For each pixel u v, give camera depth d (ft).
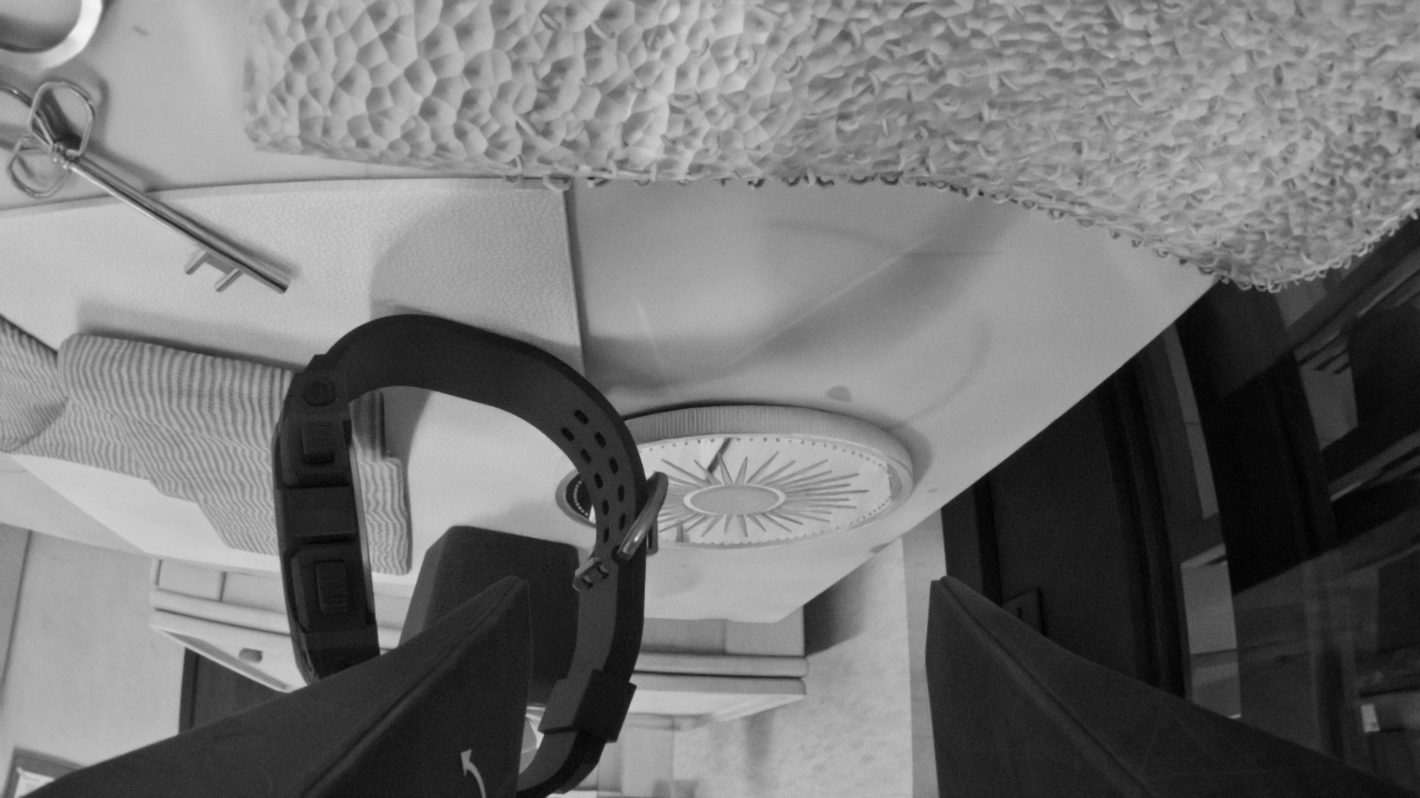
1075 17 0.210
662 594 1.118
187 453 0.612
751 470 0.648
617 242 0.427
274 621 1.439
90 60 0.283
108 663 8.222
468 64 0.206
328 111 0.209
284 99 0.204
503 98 0.216
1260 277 0.297
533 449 0.653
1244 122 0.226
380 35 0.195
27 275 0.421
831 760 1.685
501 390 0.541
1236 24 0.199
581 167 0.243
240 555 1.025
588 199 0.396
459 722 0.244
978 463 0.688
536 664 0.789
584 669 0.479
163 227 0.391
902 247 0.425
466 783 0.244
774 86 0.233
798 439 0.596
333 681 0.216
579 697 0.436
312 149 0.223
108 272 0.426
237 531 0.878
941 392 0.571
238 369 0.504
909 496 0.703
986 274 0.443
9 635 7.761
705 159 0.252
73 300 0.452
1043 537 1.234
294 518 0.346
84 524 1.004
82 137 0.314
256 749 0.169
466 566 0.810
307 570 0.341
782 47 0.222
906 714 1.375
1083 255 0.422
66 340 0.460
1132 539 1.043
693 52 0.219
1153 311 0.468
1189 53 0.213
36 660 7.911
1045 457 1.259
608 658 0.448
